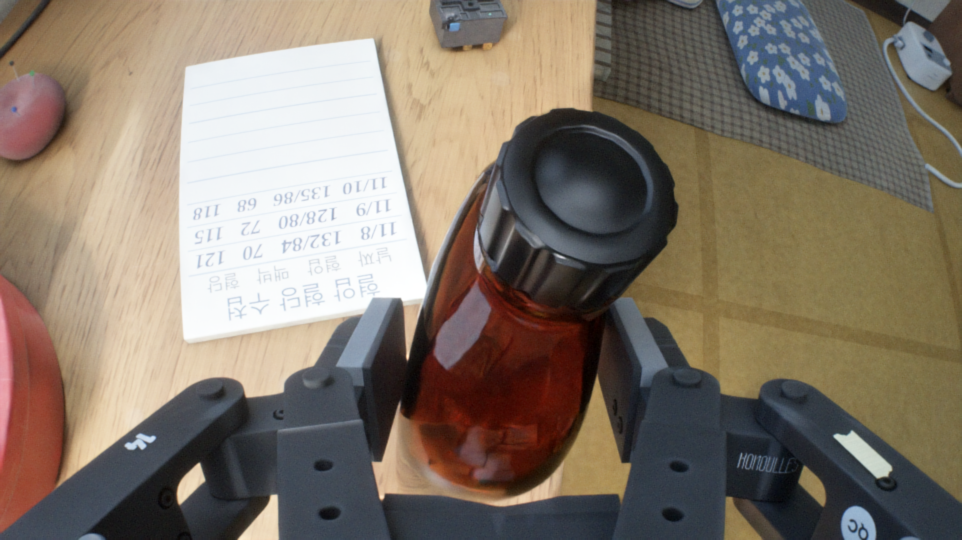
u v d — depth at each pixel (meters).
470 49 0.389
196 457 0.078
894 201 1.446
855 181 1.437
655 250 0.090
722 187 1.321
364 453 0.070
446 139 0.352
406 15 0.394
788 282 1.241
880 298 1.280
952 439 1.145
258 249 0.292
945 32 1.785
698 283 1.194
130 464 0.070
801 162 1.420
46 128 0.285
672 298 1.167
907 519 0.058
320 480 0.064
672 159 1.328
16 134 0.270
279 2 0.382
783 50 1.415
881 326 1.244
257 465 0.091
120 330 0.266
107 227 0.288
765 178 1.365
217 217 0.295
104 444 0.240
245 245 0.291
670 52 1.491
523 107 0.374
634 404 0.105
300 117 0.331
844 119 1.541
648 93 1.401
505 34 0.401
